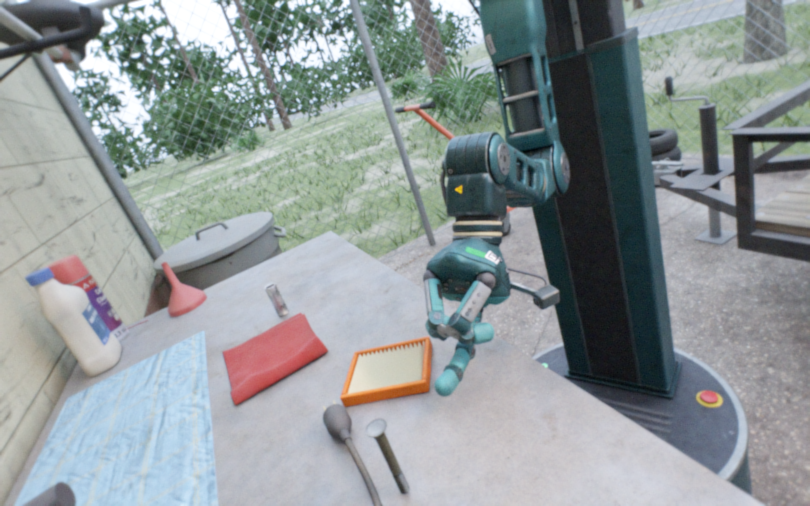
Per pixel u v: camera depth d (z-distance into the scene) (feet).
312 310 2.645
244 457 1.671
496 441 1.366
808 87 4.347
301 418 1.770
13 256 3.051
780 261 5.523
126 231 6.536
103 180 6.707
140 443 1.970
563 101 2.759
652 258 2.942
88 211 5.214
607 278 3.173
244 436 1.784
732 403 3.117
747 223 4.184
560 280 3.425
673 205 7.742
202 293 3.446
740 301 5.124
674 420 3.143
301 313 2.646
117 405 2.355
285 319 2.654
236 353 2.408
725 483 1.047
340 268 3.119
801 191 4.391
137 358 2.845
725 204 5.323
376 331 2.188
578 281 3.331
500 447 1.342
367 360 1.923
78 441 2.154
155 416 2.134
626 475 1.141
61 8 4.080
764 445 3.583
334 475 1.452
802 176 7.213
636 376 3.433
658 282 3.079
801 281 5.097
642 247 2.910
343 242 3.625
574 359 3.729
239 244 6.069
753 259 5.726
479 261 1.527
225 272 6.091
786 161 5.774
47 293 2.606
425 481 1.319
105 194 6.403
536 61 2.163
